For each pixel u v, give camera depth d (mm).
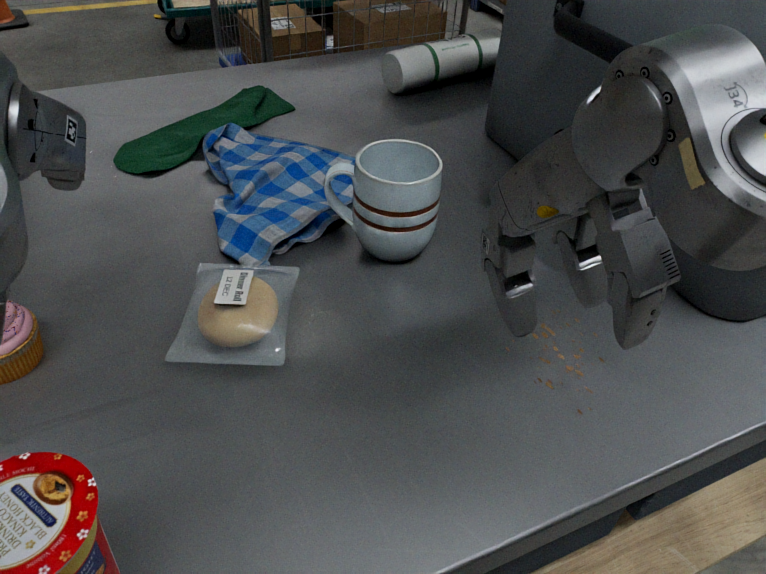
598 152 271
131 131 764
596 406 471
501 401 470
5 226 206
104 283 552
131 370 478
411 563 374
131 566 366
